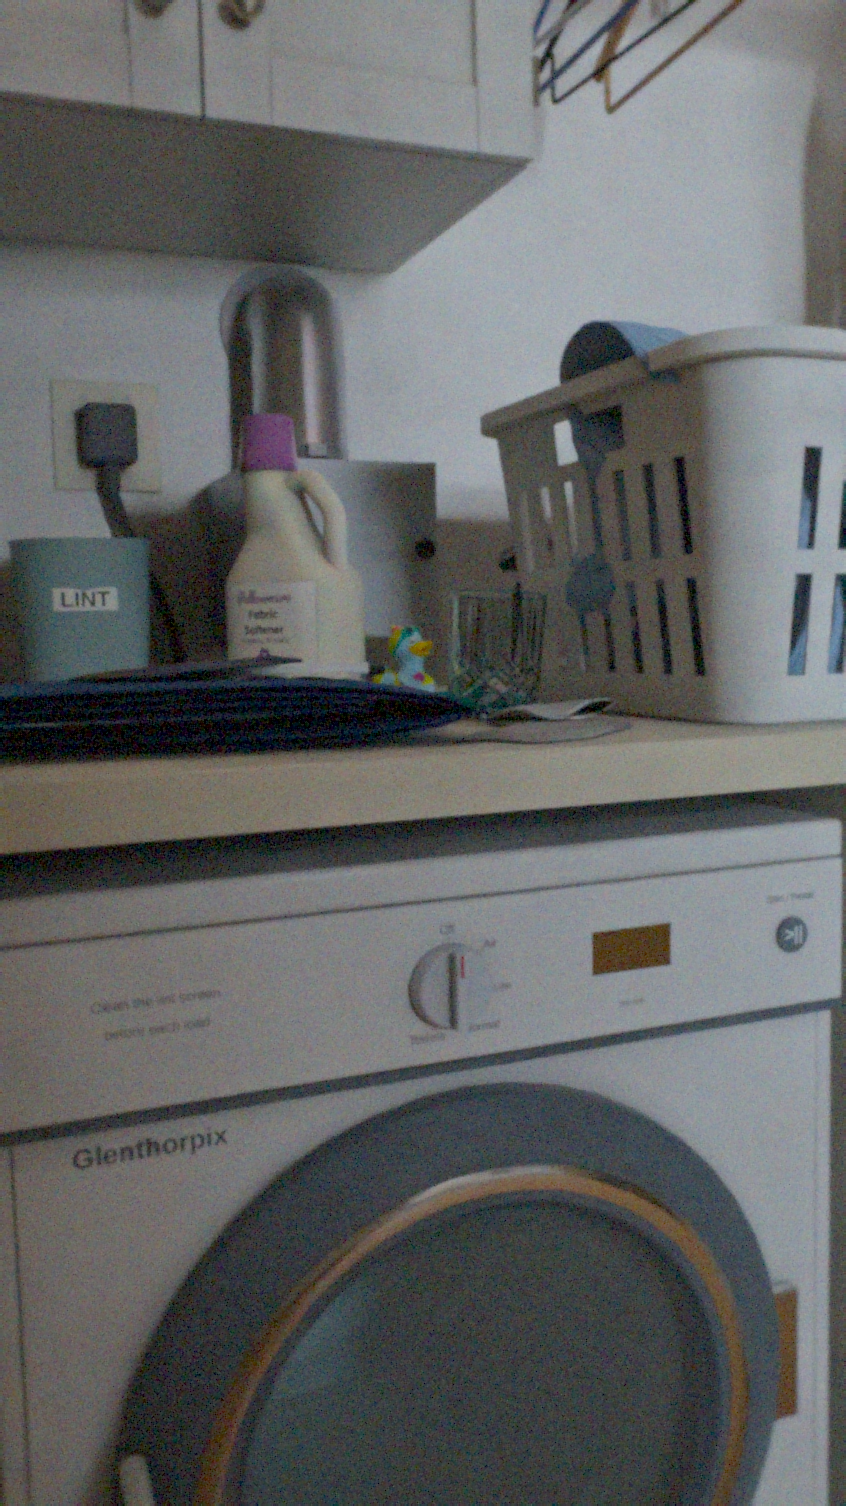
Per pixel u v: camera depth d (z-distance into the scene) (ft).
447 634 5.116
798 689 2.944
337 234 4.409
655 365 2.898
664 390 2.956
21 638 3.991
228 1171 2.510
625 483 3.175
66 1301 2.408
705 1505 2.861
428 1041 2.608
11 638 4.488
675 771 2.627
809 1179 3.065
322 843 2.799
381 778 2.383
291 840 2.848
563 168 5.152
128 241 4.433
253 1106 2.519
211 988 2.428
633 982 2.786
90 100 3.273
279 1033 2.487
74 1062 2.341
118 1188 2.429
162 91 3.338
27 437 4.457
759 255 5.536
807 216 5.614
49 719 2.451
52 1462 2.422
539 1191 2.636
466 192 4.011
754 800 3.378
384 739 2.799
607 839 2.766
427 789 2.420
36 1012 2.308
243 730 2.726
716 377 2.795
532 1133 2.639
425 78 3.633
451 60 3.658
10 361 4.417
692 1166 2.831
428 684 3.949
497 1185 2.592
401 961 2.573
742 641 2.910
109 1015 2.358
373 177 3.858
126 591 3.992
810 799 3.162
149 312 4.581
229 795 2.275
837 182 5.660
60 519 4.520
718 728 2.883
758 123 5.483
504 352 5.116
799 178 5.583
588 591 3.414
